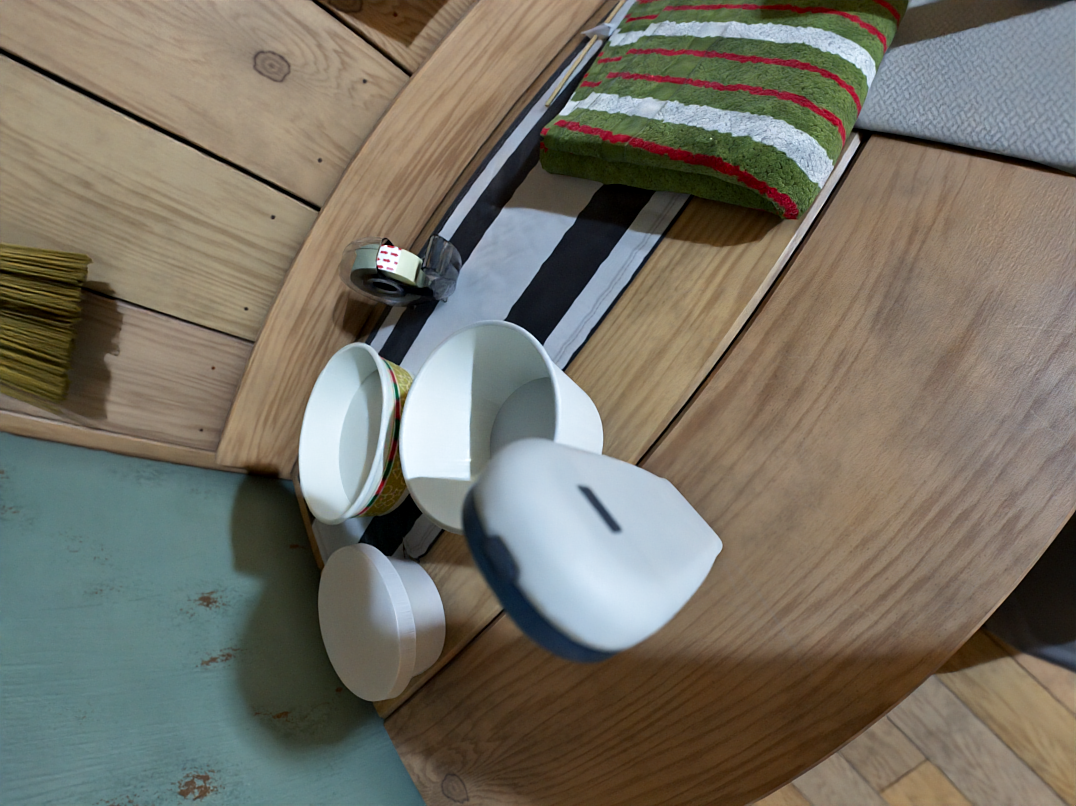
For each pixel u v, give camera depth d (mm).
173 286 246
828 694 101
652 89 173
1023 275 83
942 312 104
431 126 280
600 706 154
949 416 98
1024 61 76
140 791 113
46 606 145
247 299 295
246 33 172
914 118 111
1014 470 79
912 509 101
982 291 93
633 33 198
